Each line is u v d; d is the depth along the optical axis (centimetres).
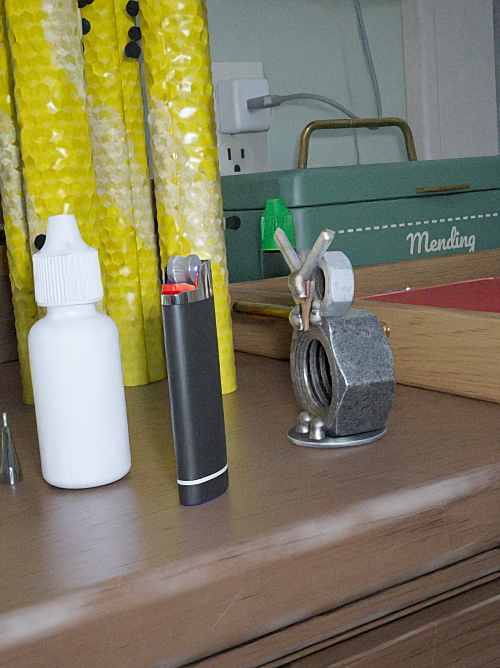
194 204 36.9
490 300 41.2
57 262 26.3
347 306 28.7
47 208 33.8
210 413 25.1
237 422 33.4
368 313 29.7
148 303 41.2
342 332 29.0
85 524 24.2
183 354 24.3
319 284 29.5
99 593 20.2
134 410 36.5
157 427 33.6
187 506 25.0
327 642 25.8
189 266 24.5
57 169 33.6
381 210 61.4
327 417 29.6
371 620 25.7
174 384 24.5
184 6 35.9
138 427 33.8
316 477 26.6
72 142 33.7
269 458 28.8
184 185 36.8
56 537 23.4
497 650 29.3
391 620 27.1
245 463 28.4
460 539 25.7
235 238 63.6
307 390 31.2
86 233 34.3
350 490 25.2
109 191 40.0
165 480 27.4
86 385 26.5
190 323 24.4
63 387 26.4
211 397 25.1
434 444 28.9
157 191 37.3
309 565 22.9
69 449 26.7
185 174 36.7
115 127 39.7
